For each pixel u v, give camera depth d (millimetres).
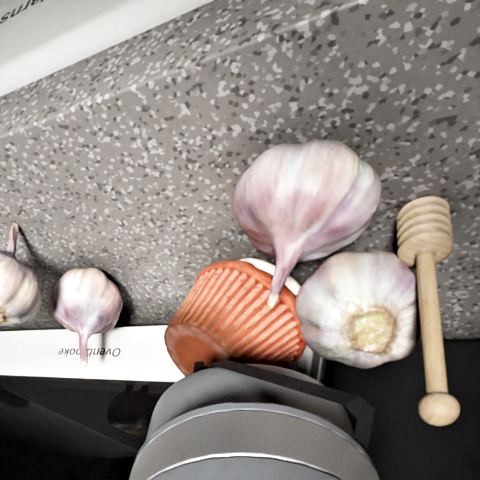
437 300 186
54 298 326
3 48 297
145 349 346
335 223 186
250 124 198
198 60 180
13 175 267
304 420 125
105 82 210
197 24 192
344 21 155
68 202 275
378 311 201
